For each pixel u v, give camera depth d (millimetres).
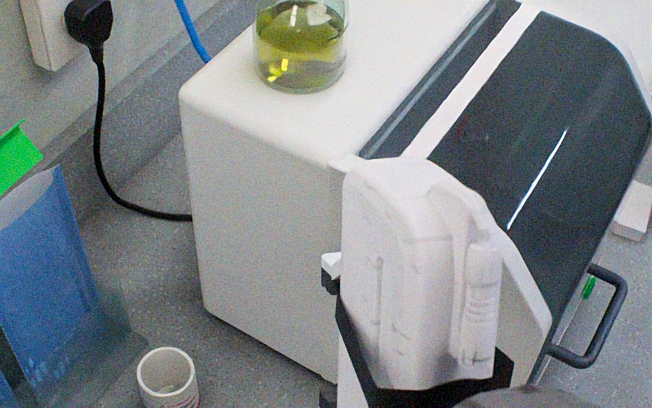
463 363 297
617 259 819
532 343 530
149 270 786
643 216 835
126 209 832
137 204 836
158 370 683
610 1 1091
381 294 333
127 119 807
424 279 298
